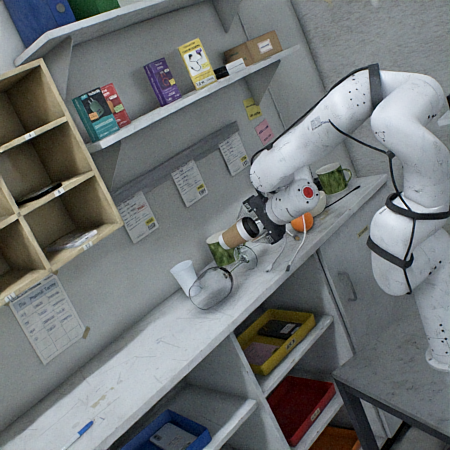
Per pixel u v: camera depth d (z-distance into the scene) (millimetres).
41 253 1115
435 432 990
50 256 1227
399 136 844
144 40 1604
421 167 874
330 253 1587
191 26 1732
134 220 1546
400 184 2199
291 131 1080
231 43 1851
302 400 1738
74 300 1417
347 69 2085
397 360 1200
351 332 1648
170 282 1632
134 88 1574
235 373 1408
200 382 1575
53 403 1286
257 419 1464
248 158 1880
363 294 1695
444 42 1775
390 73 956
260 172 1138
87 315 1440
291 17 2082
